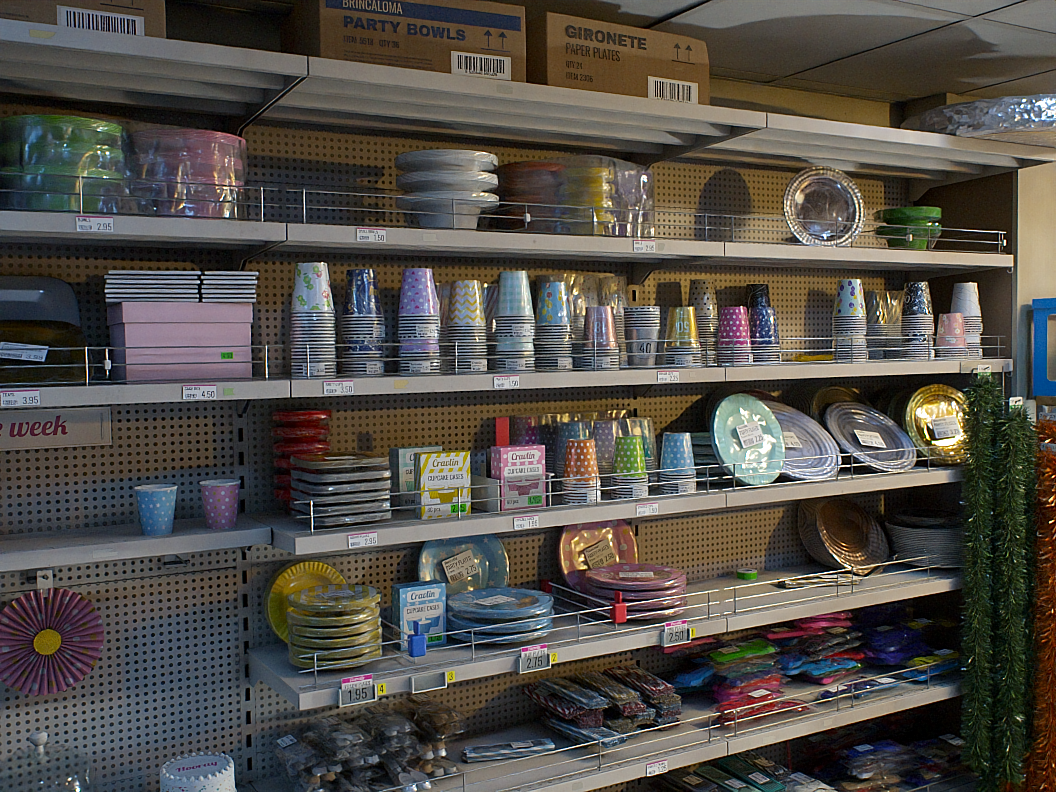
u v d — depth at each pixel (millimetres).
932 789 2968
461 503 2172
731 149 2562
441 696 2501
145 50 1666
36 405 1735
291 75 1851
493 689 2567
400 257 2414
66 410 2078
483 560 2515
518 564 2590
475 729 2547
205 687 2231
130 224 1797
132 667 2158
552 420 2542
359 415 2378
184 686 2210
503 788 2232
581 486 2300
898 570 2947
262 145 2253
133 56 1668
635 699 2467
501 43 2037
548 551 2630
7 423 2028
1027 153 2714
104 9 1757
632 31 2231
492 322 2409
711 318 2715
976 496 2789
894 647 2969
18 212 1713
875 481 2683
